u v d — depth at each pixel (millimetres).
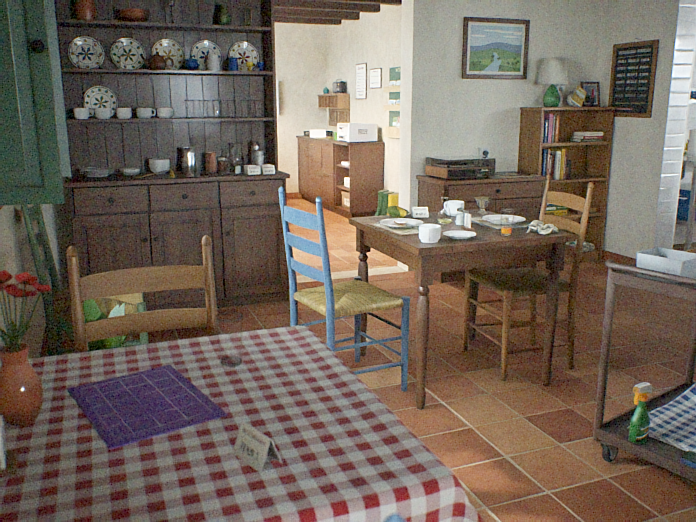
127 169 4320
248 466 1069
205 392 1345
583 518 2154
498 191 4921
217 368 1467
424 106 5077
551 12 5307
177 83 4376
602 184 5560
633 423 2360
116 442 1141
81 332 1771
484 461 2502
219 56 4411
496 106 5306
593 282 4996
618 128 5409
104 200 3954
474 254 2853
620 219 5472
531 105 5422
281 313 4275
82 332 1773
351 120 8506
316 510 950
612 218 5556
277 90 8876
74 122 4000
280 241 4411
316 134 8735
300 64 9074
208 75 4436
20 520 932
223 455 1103
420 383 2890
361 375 3291
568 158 5658
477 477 2390
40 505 966
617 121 5413
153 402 1294
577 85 5391
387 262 5640
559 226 3420
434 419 2831
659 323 4061
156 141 4421
